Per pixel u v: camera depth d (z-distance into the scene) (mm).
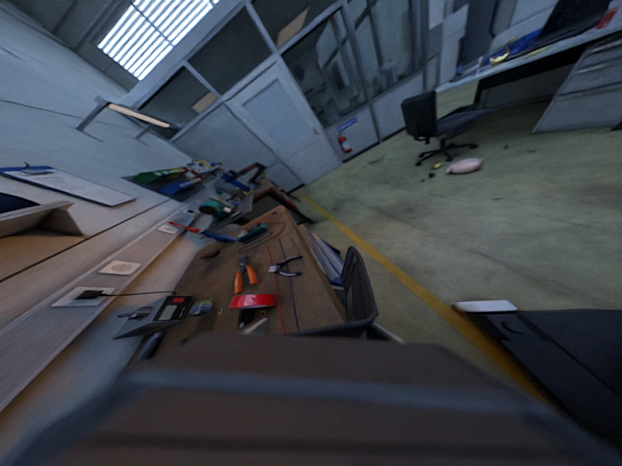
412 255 1019
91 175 851
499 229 882
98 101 943
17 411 296
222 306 400
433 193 1341
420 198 1373
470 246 890
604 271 596
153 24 2614
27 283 421
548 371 422
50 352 344
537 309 607
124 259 594
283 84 1983
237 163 2666
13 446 273
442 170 1510
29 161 682
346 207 1872
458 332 664
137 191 998
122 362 425
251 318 311
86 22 2420
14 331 335
